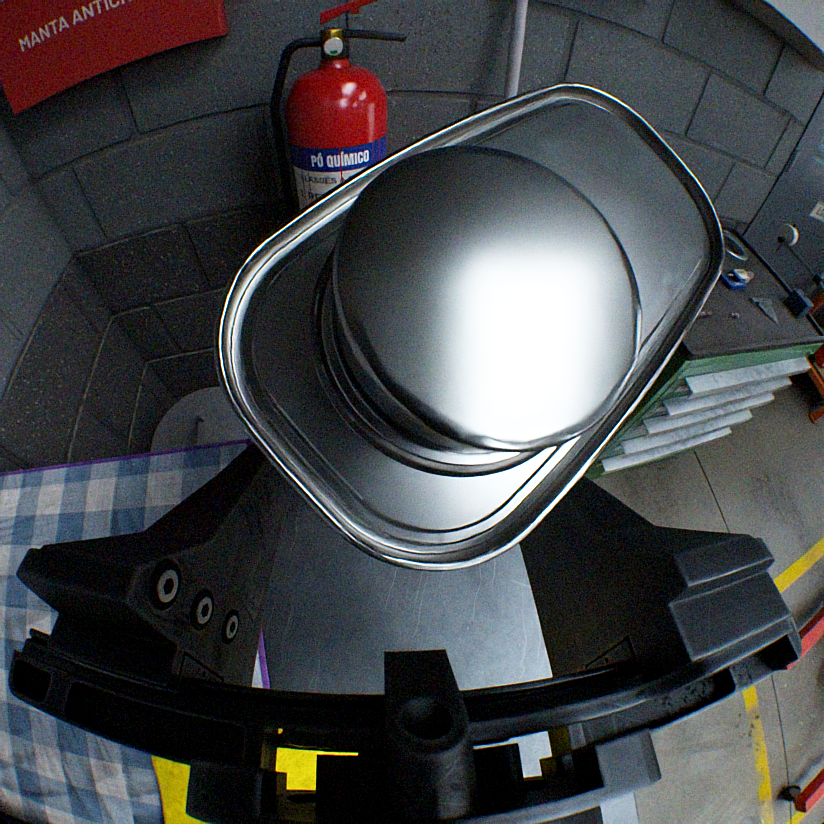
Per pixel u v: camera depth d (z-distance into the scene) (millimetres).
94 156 451
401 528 51
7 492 226
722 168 699
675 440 818
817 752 548
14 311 425
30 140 357
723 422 856
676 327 63
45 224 485
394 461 51
